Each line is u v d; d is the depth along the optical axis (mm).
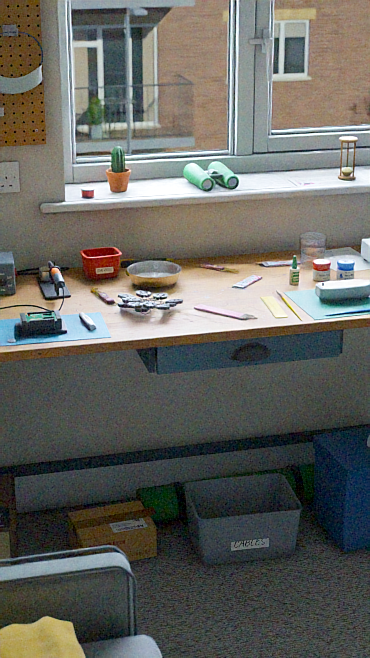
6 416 3417
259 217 3397
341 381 3666
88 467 3453
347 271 3145
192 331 2804
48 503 3537
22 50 3033
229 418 3611
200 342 2802
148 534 3260
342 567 3239
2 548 3024
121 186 3316
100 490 3567
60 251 3279
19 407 3417
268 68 3415
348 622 2994
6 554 3032
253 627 2975
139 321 2870
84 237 3283
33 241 3249
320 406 3679
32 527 3446
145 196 3286
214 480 3389
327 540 3375
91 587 2221
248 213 3383
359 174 3537
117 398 3488
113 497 3587
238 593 3120
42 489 3515
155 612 3038
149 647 2202
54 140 3163
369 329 3625
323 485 3385
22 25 3010
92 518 3298
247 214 3384
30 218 3223
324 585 3155
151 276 3167
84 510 3343
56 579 2204
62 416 3463
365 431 3429
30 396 3414
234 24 3398
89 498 3567
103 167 3434
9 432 3438
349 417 3721
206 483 3387
